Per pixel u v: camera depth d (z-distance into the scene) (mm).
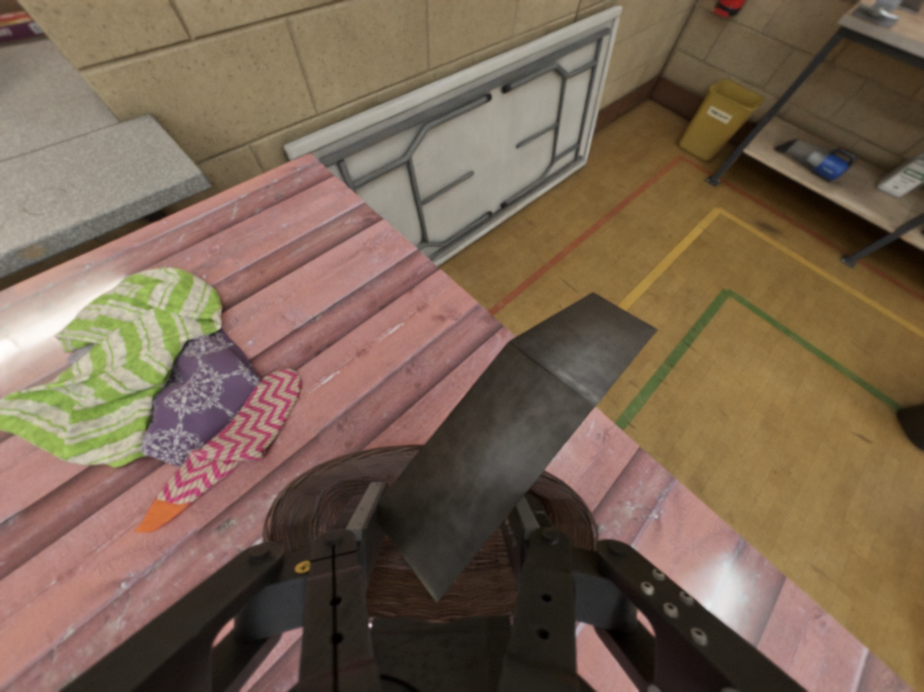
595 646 376
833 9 1795
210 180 895
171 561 383
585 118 1867
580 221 1958
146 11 628
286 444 449
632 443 484
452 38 1109
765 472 1371
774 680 58
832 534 1282
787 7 1900
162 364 446
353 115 1051
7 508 394
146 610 362
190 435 431
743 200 2156
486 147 1495
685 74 2403
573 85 1669
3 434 430
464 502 109
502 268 1756
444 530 109
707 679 61
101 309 489
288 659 353
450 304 570
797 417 1493
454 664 60
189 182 652
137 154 662
